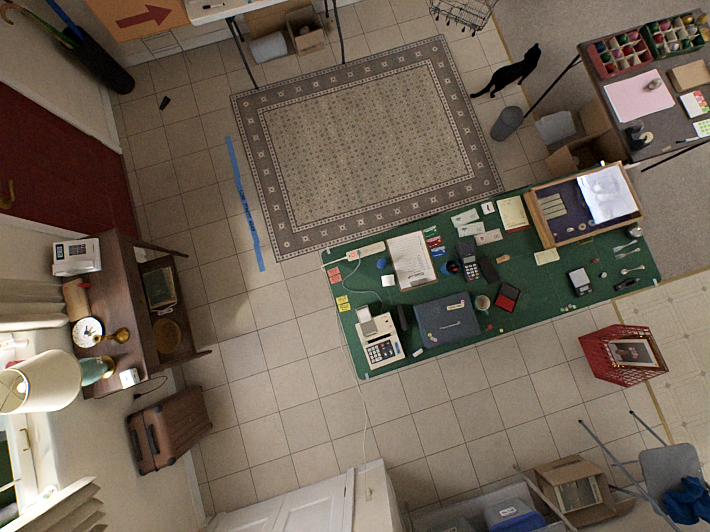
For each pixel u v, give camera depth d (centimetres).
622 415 228.8
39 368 122.3
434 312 156.8
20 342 139.0
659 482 180.9
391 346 160.1
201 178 254.0
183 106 262.4
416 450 226.3
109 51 251.3
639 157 178.9
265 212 249.5
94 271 167.7
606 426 227.8
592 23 270.8
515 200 172.6
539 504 221.2
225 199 251.6
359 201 250.2
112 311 164.9
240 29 266.1
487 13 262.7
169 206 251.1
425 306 157.2
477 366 233.8
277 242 246.2
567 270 168.4
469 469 224.4
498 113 260.2
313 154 255.6
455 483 223.3
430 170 253.3
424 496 222.3
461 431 227.8
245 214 249.8
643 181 252.0
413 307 162.6
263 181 252.8
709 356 233.9
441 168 253.5
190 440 196.1
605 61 182.0
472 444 226.6
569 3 273.4
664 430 227.3
